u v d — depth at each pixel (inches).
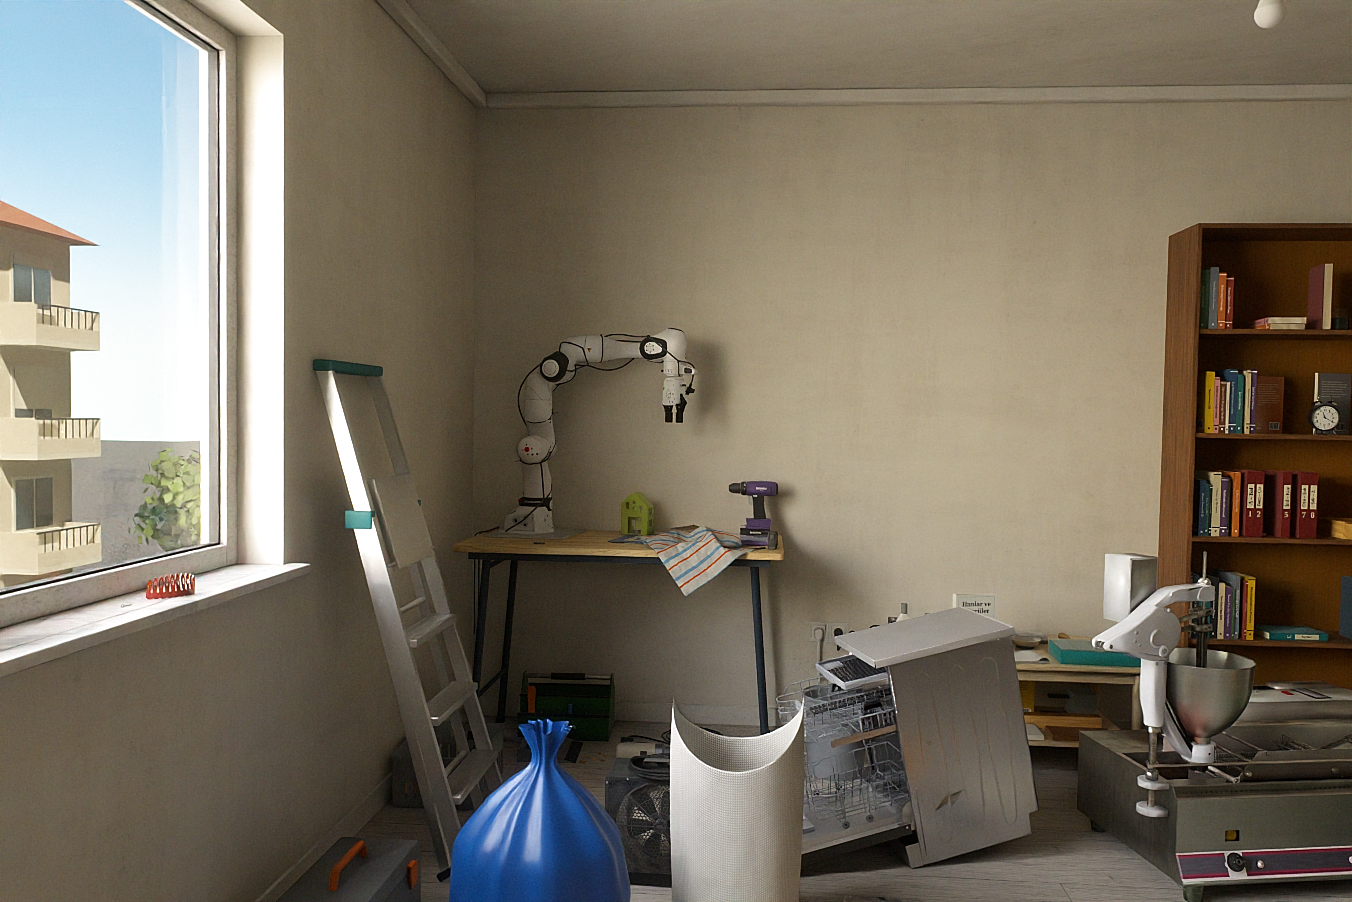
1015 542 166.12
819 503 168.41
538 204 170.28
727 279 168.25
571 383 170.95
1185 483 153.62
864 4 130.50
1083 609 165.65
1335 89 157.61
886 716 116.67
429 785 111.77
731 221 167.85
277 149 103.27
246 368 104.38
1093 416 164.41
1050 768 151.36
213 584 92.17
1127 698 165.62
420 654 147.72
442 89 152.99
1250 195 161.24
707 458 169.60
